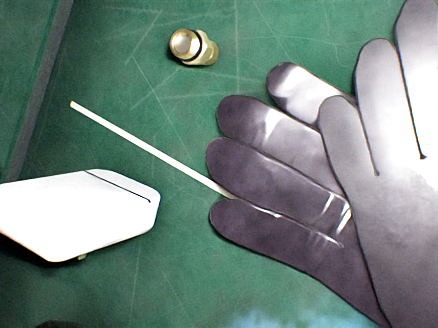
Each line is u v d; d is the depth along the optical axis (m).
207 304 0.296
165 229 0.308
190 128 0.295
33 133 0.361
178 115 0.299
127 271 0.324
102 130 0.328
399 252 0.218
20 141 0.331
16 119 0.313
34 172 0.362
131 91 0.315
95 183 0.289
